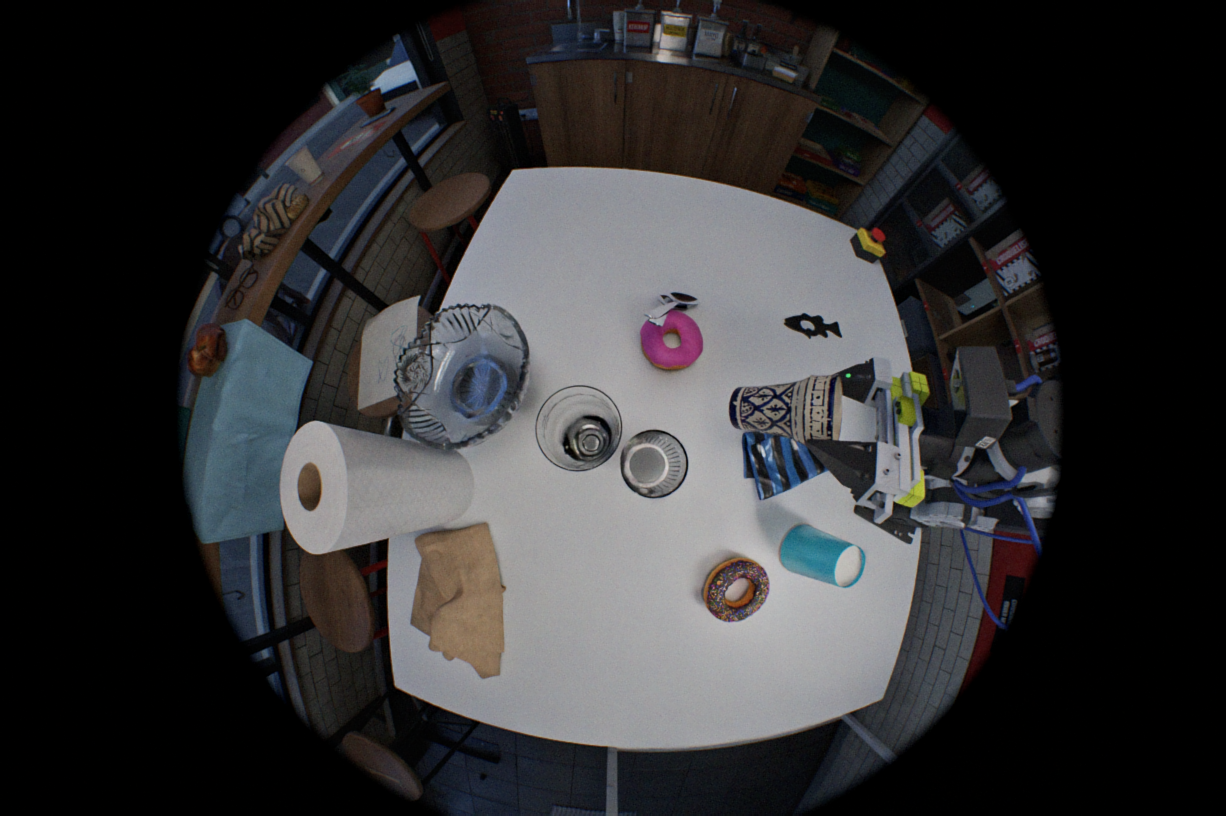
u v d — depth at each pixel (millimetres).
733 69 645
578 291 454
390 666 875
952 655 441
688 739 283
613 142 1154
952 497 226
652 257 474
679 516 376
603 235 486
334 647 615
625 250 477
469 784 683
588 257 472
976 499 133
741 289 464
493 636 312
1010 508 150
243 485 283
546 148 1195
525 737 828
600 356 427
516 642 326
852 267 499
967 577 533
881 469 157
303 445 160
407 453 253
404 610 326
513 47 761
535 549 362
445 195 704
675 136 1076
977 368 101
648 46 669
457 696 292
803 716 284
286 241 320
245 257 280
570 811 661
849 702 282
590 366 423
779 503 381
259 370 321
